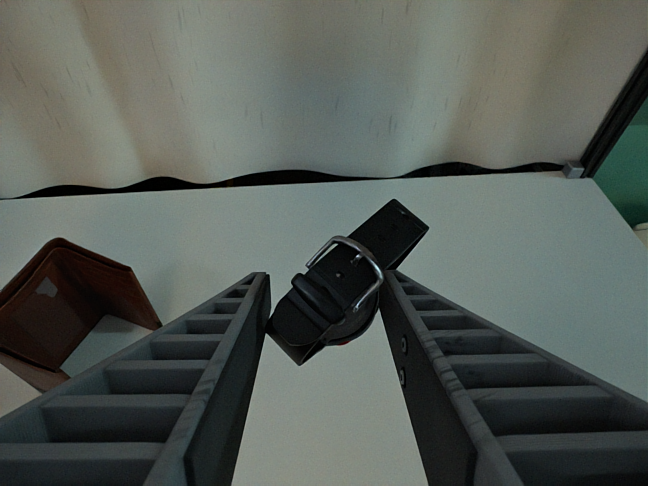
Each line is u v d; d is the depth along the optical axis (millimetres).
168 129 478
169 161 522
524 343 69
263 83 460
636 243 495
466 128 541
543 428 55
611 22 442
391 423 352
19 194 512
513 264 468
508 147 550
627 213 815
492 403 54
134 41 400
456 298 436
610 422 55
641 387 378
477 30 438
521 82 479
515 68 469
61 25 382
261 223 496
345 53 429
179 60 413
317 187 541
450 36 435
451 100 501
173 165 526
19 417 51
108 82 436
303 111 491
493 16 429
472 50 455
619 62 471
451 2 406
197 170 521
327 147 526
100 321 405
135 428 54
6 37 379
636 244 494
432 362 64
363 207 520
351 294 91
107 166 501
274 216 505
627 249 489
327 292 93
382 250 99
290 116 497
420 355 68
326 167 552
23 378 322
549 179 567
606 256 480
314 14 403
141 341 72
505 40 449
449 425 52
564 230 505
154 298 424
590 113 524
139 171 527
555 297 441
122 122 473
